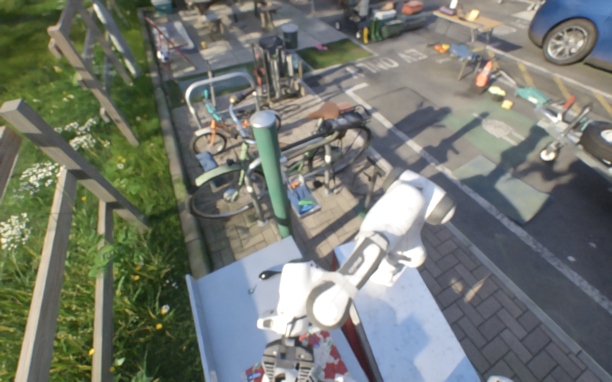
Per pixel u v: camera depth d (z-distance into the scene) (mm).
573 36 3993
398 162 2812
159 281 1849
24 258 1908
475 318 1778
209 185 2637
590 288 1896
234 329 1006
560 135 2551
